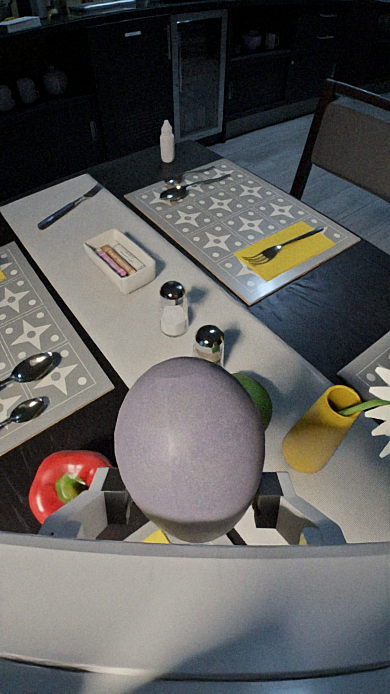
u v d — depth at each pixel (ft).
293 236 2.033
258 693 0.215
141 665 0.231
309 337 1.626
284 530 0.442
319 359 1.553
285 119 9.006
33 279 1.881
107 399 1.459
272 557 0.321
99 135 6.306
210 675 0.225
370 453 1.288
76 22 4.744
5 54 5.934
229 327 1.666
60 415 1.402
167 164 2.632
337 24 7.512
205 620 0.265
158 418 0.381
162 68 6.028
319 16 7.084
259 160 7.622
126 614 0.269
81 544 0.337
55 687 0.216
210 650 0.242
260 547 0.336
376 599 0.273
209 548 0.336
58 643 0.243
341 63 9.712
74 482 1.057
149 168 2.601
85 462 1.077
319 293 1.792
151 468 0.377
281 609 0.272
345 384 1.474
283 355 1.564
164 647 0.244
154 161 2.667
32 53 6.199
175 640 0.249
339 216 6.316
